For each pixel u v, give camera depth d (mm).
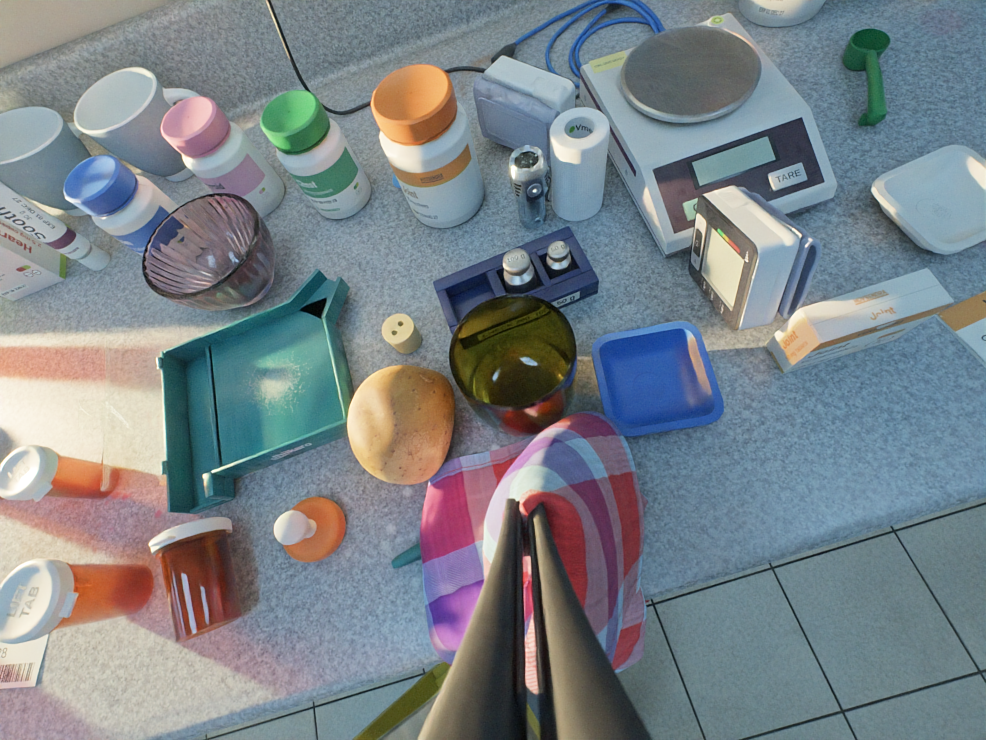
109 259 457
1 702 316
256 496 340
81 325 432
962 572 980
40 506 368
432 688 910
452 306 364
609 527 183
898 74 381
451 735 60
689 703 977
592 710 63
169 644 312
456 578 276
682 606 1043
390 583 302
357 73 499
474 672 70
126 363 406
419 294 381
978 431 277
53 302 449
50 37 423
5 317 453
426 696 868
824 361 307
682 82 345
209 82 475
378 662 286
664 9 455
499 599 87
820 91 388
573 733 60
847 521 272
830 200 335
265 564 320
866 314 262
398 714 747
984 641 934
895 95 374
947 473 272
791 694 954
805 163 329
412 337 345
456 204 375
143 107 404
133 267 448
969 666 924
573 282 338
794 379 306
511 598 88
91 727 301
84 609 331
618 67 376
